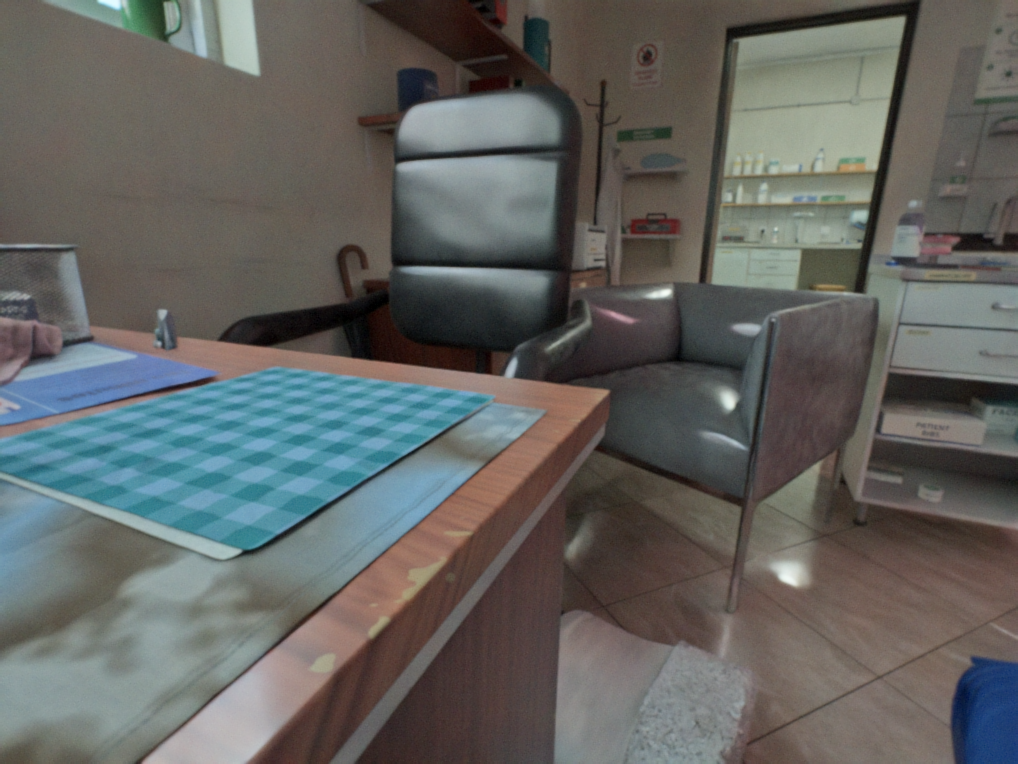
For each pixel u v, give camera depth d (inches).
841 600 50.52
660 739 28.71
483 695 11.00
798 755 35.03
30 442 10.59
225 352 20.01
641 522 64.37
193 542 7.19
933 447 71.11
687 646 36.02
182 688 4.92
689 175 122.67
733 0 111.00
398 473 9.57
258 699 4.85
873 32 197.18
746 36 114.26
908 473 69.46
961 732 16.06
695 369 59.37
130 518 7.76
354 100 57.07
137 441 10.68
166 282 40.82
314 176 53.20
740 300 65.25
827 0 104.64
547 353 30.35
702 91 117.43
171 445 10.50
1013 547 59.89
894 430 59.88
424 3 56.27
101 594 6.20
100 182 35.88
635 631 46.13
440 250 46.61
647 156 125.43
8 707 4.69
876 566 55.99
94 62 34.72
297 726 4.67
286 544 7.28
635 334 64.16
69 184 34.27
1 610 5.92
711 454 47.00
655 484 74.70
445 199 45.80
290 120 49.67
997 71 96.83
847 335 51.44
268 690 4.95
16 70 31.18
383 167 62.85
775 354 41.47
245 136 45.54
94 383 15.07
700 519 65.24
